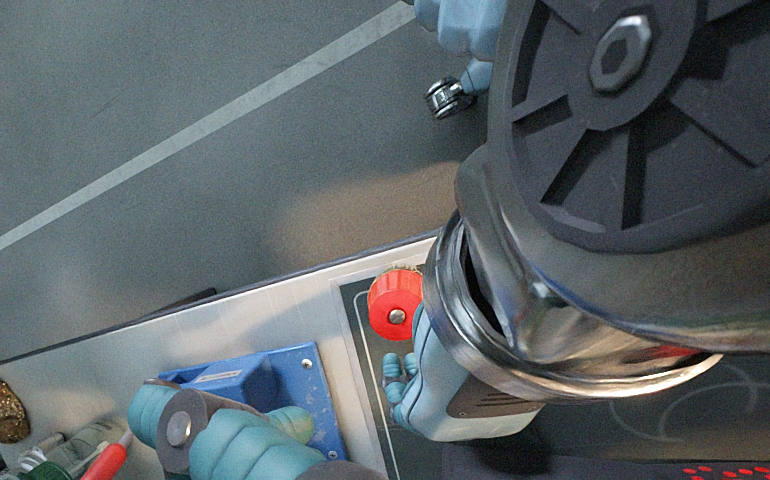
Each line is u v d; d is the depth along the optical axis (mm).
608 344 71
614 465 274
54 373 559
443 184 1023
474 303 93
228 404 65
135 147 1346
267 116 1140
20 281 1821
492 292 82
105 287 1621
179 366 460
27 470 548
